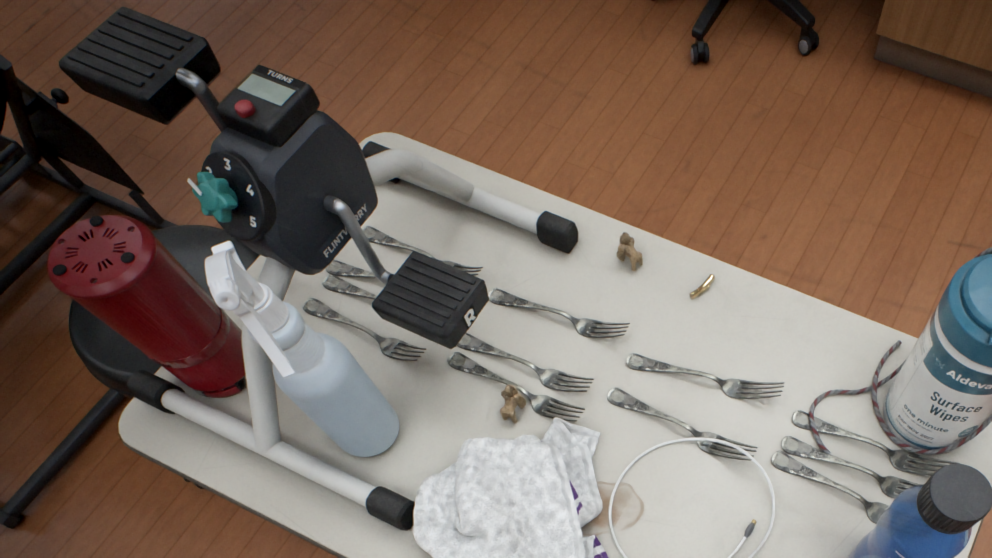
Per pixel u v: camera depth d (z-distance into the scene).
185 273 0.636
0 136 1.677
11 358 1.627
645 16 2.054
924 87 1.954
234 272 0.474
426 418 0.732
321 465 0.681
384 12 2.056
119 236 0.587
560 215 0.830
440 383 0.747
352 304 0.783
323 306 0.780
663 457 0.717
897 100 1.935
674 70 1.974
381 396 0.677
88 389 1.598
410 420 0.731
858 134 1.889
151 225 1.739
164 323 0.625
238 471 0.710
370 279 0.796
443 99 1.930
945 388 0.613
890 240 1.761
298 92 0.533
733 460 0.716
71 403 1.585
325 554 1.459
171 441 0.722
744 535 0.680
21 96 1.403
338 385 0.599
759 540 0.685
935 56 1.912
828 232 1.769
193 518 1.487
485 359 0.758
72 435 1.508
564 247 0.794
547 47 2.005
